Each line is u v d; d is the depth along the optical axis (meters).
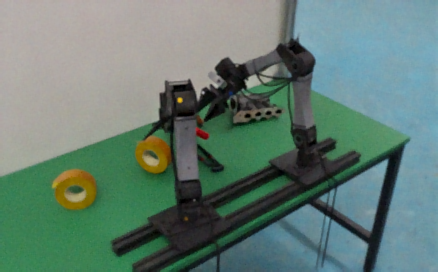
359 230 2.534
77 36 1.848
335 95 4.261
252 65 1.874
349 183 3.234
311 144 1.885
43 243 1.600
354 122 2.284
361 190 3.175
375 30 5.603
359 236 2.539
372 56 4.984
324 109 2.380
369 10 6.189
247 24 2.358
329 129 2.227
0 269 1.505
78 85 1.934
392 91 4.348
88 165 1.959
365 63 4.836
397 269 2.622
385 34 5.505
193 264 1.600
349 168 1.981
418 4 6.436
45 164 1.959
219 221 1.634
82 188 1.839
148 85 2.144
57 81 1.872
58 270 1.507
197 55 2.245
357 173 2.040
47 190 1.824
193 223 1.598
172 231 1.575
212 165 1.952
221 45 2.310
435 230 2.879
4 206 1.745
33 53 1.770
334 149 2.093
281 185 1.880
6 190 1.819
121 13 1.922
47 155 1.976
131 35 1.990
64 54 1.845
